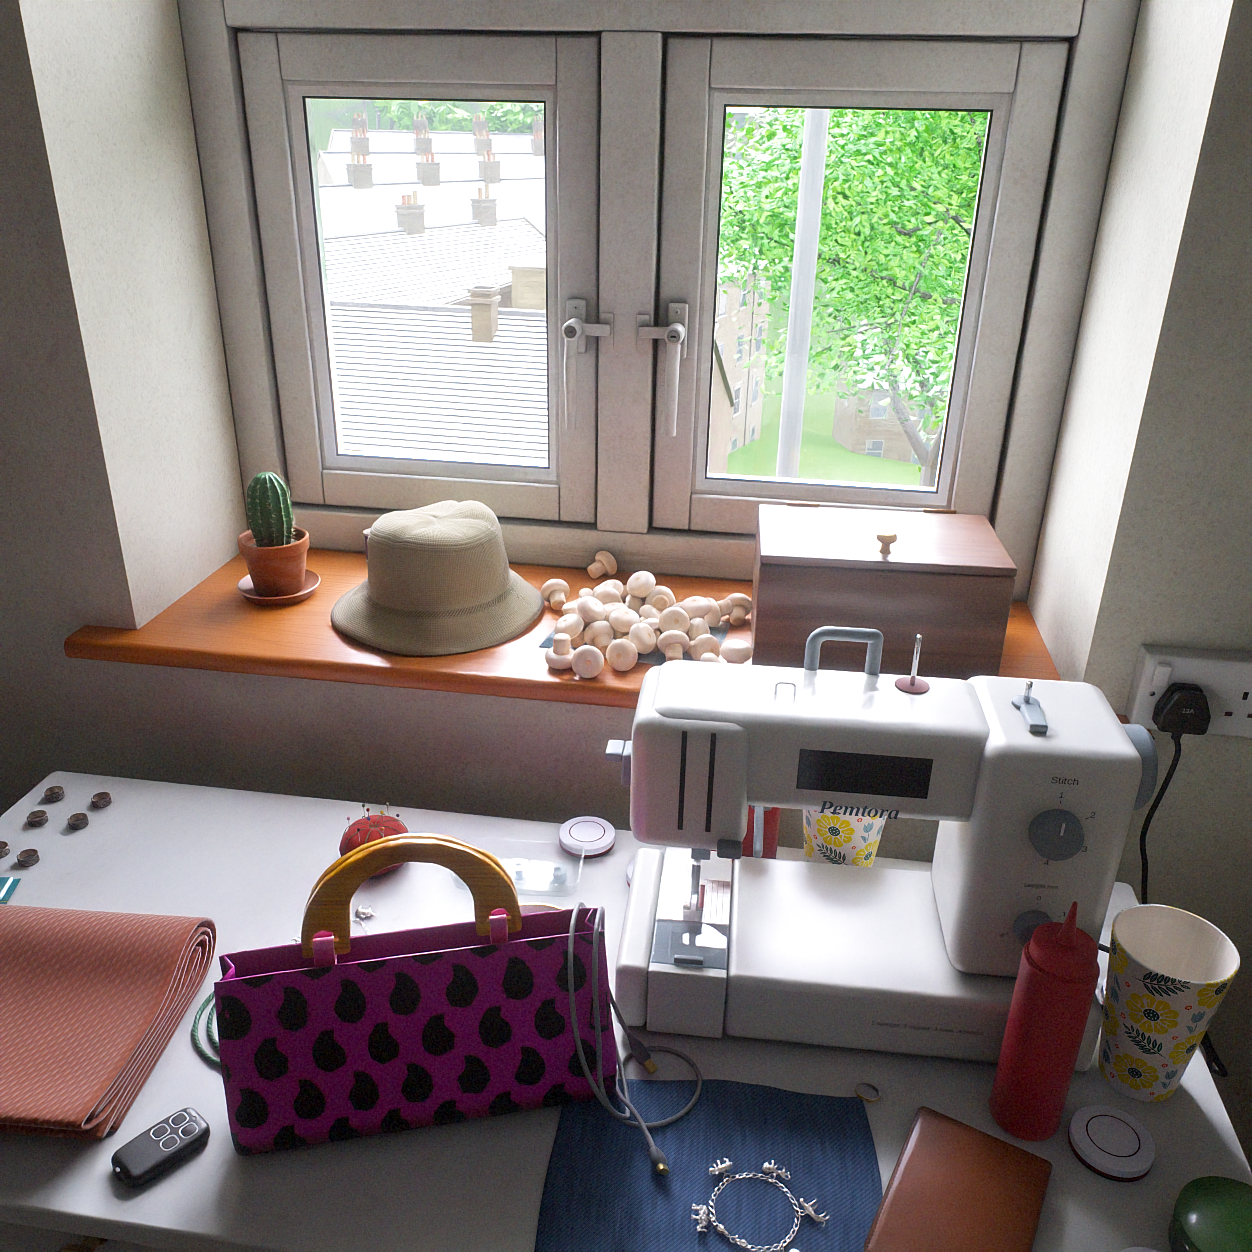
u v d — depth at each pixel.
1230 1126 0.851
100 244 1.204
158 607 1.377
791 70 1.258
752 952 0.914
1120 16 1.176
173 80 1.317
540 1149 0.820
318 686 1.329
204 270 1.420
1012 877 0.842
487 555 1.324
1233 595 1.116
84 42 1.151
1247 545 1.093
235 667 1.281
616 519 1.502
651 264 1.355
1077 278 1.290
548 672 1.252
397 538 1.291
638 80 1.271
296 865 1.123
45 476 1.264
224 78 1.338
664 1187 0.792
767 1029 0.904
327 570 1.517
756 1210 0.776
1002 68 1.226
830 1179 0.800
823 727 0.831
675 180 1.325
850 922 0.951
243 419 1.522
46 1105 0.793
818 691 0.873
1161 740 1.195
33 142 1.106
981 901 0.854
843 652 1.254
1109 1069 0.881
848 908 0.968
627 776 0.902
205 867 1.117
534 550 1.539
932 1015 0.878
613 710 1.282
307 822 1.191
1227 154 0.956
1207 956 0.862
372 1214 0.769
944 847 0.935
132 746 1.410
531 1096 0.830
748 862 1.025
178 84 1.328
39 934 0.933
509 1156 0.814
